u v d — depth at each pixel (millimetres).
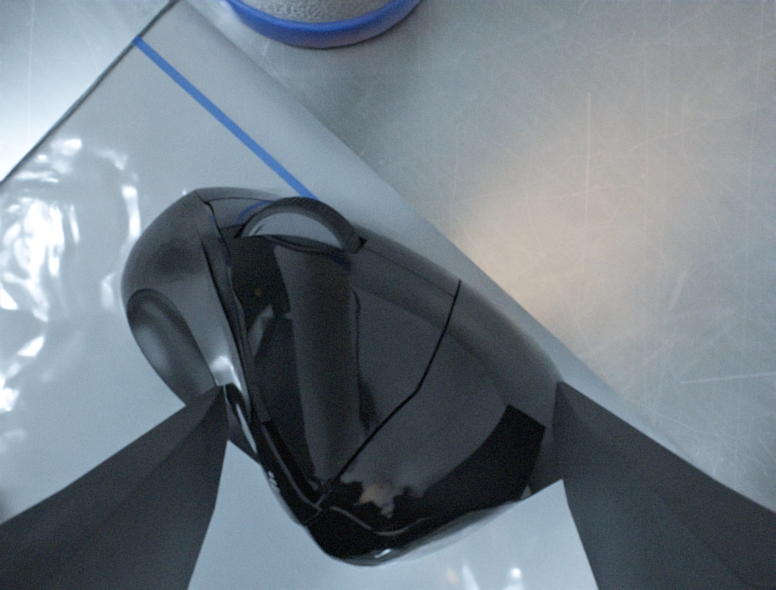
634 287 175
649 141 176
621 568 98
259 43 172
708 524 80
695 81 177
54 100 170
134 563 90
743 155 177
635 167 176
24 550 76
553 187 175
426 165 173
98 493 88
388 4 161
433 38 174
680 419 175
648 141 176
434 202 173
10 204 168
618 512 98
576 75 176
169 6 170
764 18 178
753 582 70
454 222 173
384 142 173
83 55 170
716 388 176
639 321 175
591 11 176
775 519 81
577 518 113
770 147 178
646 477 91
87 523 81
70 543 77
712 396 176
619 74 176
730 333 176
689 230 176
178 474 101
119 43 171
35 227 168
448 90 174
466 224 174
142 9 171
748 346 176
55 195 168
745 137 177
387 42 174
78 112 169
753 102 178
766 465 176
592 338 175
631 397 175
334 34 164
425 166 173
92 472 93
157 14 170
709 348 176
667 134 176
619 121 176
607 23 176
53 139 169
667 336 175
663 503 85
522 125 175
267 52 172
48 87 170
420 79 174
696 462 175
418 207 173
